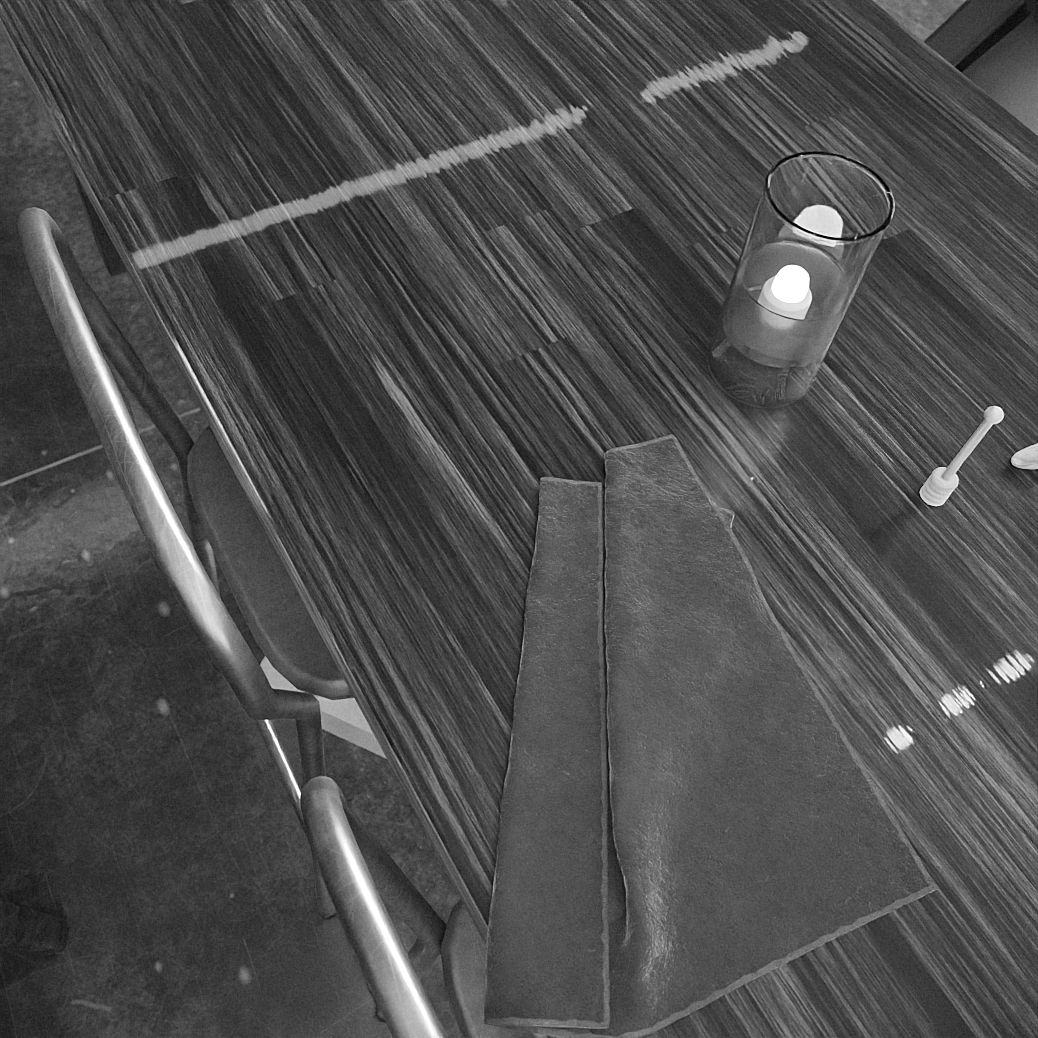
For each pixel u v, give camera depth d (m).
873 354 0.905
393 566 0.764
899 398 0.880
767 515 0.808
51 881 1.491
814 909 0.651
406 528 0.781
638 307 0.916
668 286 0.932
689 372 0.880
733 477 0.826
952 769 0.708
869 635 0.758
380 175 0.985
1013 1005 0.631
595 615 0.748
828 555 0.793
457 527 0.785
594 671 0.725
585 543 0.779
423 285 0.914
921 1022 0.622
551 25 1.129
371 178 0.982
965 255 0.978
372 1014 1.426
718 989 0.623
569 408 0.852
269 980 1.441
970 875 0.671
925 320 0.930
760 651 0.743
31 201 2.209
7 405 1.926
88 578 1.749
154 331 2.042
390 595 0.751
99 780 1.571
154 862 1.514
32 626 1.697
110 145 0.984
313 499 0.790
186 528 1.812
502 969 0.617
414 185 0.981
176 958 1.448
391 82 1.060
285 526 0.776
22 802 1.547
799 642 0.752
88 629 1.700
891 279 0.955
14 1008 1.403
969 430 0.866
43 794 1.555
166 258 0.911
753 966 0.631
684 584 0.762
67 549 1.775
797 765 0.700
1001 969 0.641
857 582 0.781
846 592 0.776
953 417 0.873
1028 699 0.739
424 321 0.892
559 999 0.612
